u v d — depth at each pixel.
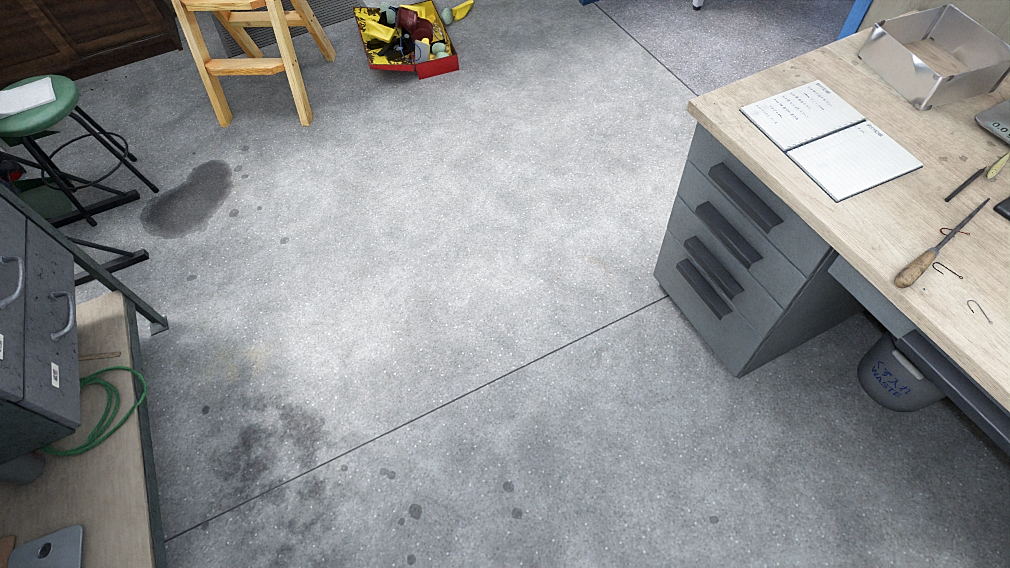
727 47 2.512
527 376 1.660
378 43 2.463
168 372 1.727
